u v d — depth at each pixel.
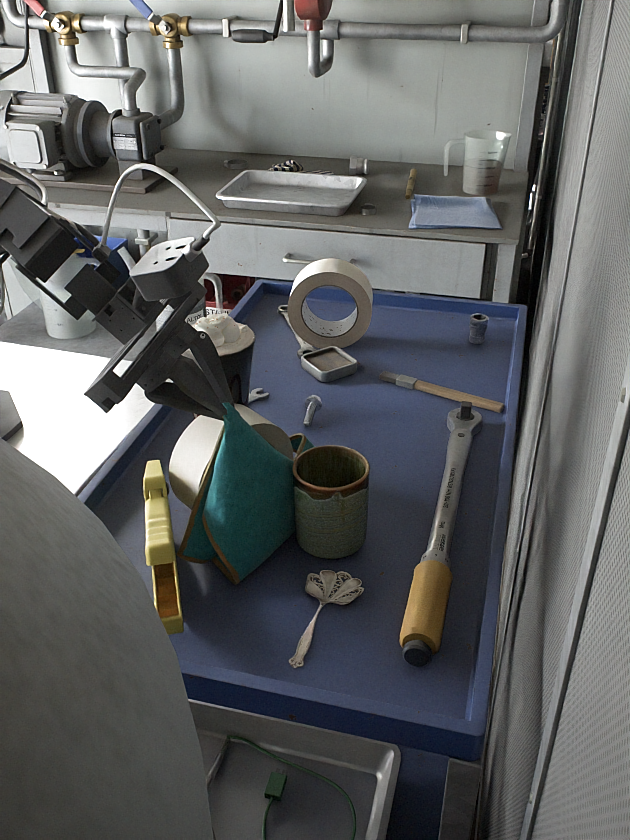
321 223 1.674
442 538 0.765
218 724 1.025
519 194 1.834
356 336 1.137
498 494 0.828
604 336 0.536
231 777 0.978
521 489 1.543
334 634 0.699
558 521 0.688
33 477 0.133
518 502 1.603
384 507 0.847
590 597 0.439
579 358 0.697
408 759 1.000
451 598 0.735
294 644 0.690
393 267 1.679
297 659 0.675
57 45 2.149
